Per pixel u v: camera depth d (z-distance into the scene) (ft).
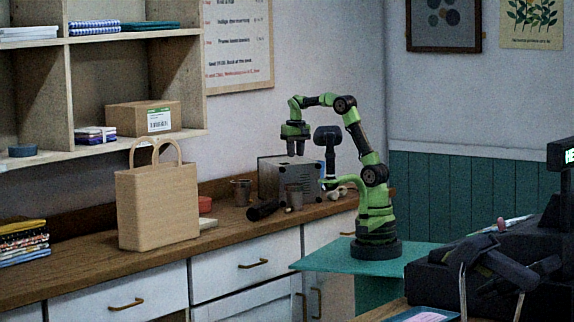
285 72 14.294
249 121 13.789
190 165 11.103
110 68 11.743
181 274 10.881
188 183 11.102
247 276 11.735
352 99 11.898
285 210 12.387
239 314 11.710
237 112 13.584
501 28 14.943
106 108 11.502
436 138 15.892
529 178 15.046
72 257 10.487
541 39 14.599
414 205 16.282
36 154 10.166
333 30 15.078
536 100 14.815
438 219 16.066
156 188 10.730
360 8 15.564
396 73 16.124
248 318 11.841
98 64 11.594
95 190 11.764
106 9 11.608
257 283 11.984
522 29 14.750
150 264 10.435
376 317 7.734
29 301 9.244
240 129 13.660
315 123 14.932
